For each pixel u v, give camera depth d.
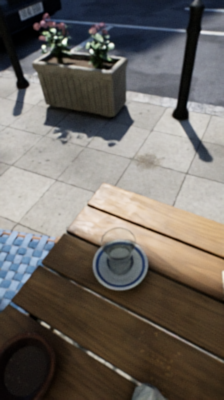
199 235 0.531
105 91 1.957
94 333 0.417
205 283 0.463
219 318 0.422
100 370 0.382
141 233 0.542
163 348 0.398
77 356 0.396
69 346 0.406
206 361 0.383
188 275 0.475
